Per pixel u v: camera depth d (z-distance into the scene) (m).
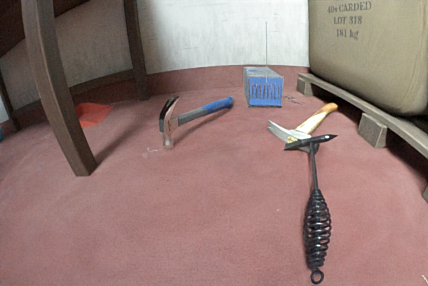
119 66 0.792
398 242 0.151
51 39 0.206
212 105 0.520
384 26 0.245
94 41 0.694
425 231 0.138
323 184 0.288
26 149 0.535
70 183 0.336
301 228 0.223
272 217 0.247
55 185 0.329
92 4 0.577
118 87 0.854
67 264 0.175
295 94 0.761
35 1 0.135
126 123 0.603
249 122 0.523
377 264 0.140
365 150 0.358
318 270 0.155
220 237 0.228
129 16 0.597
